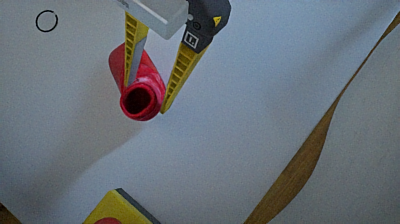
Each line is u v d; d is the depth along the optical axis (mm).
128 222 555
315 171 592
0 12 695
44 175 627
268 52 657
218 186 611
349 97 570
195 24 439
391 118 368
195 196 610
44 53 674
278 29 665
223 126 632
